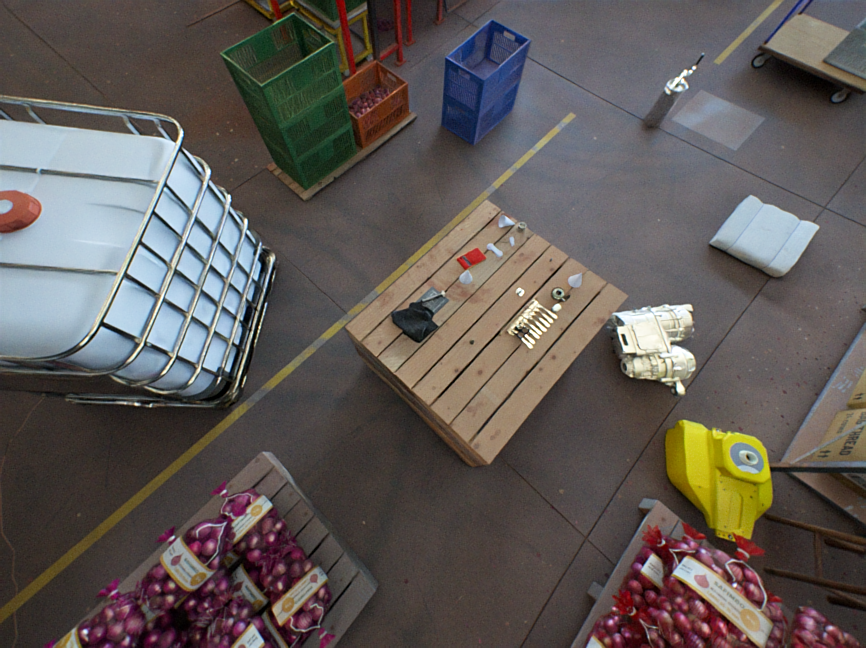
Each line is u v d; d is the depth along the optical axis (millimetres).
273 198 3163
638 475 2338
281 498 2131
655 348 2393
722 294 2841
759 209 3032
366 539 2180
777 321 2759
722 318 2764
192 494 2270
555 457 2366
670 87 3252
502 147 3427
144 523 2215
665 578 1818
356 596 1962
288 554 1851
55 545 2180
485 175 3297
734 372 2606
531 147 3428
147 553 2160
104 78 3652
